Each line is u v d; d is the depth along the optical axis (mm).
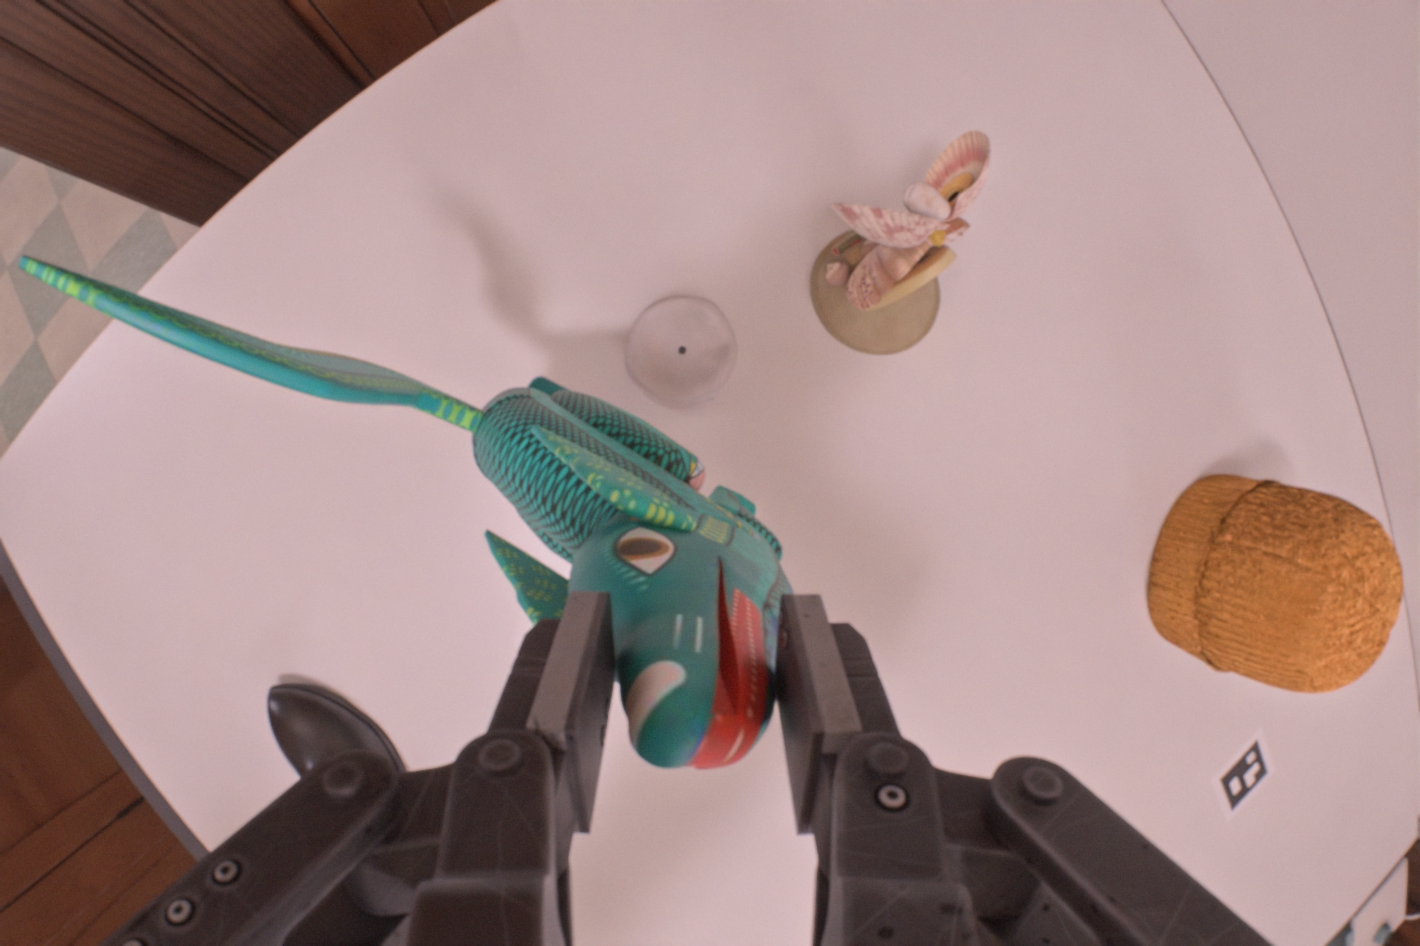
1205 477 519
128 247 1027
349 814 60
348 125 428
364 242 439
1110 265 496
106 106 406
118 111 423
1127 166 490
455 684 475
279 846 54
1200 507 486
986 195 480
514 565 183
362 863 61
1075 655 524
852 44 459
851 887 51
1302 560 369
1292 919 615
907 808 65
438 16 666
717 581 134
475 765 69
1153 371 508
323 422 448
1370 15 306
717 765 96
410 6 611
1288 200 496
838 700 84
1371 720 591
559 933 56
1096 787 542
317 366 197
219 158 591
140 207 1022
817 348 478
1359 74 347
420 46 688
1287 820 587
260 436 444
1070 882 55
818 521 490
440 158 439
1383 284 440
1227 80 476
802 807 84
